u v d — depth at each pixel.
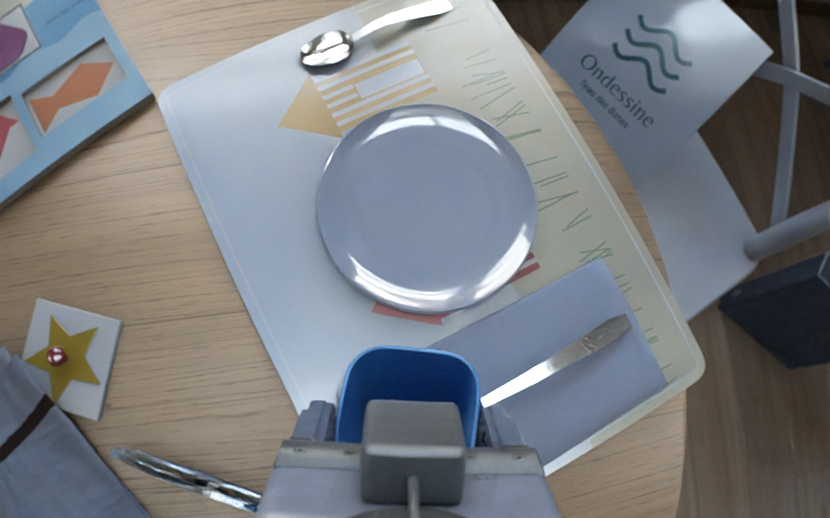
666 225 0.780
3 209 0.440
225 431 0.422
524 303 0.443
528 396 0.430
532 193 0.450
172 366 0.427
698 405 1.199
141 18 0.480
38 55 0.457
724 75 0.666
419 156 0.457
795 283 0.970
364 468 0.183
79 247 0.439
